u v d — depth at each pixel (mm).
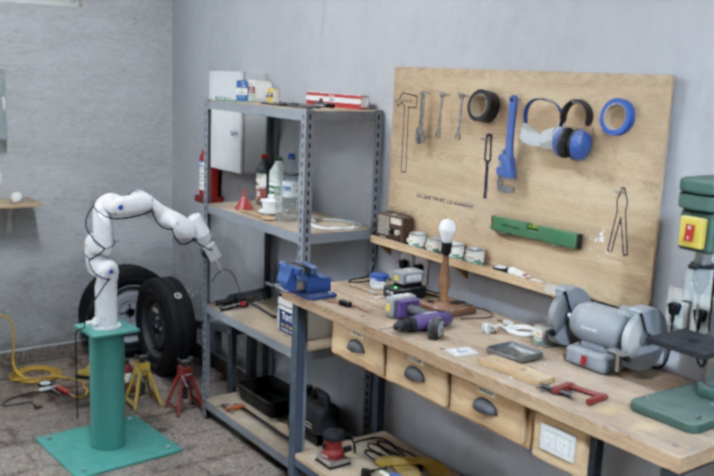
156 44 5264
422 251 3376
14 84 4828
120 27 5119
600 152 2760
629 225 2693
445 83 3319
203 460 3962
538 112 2955
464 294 3372
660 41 2589
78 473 3763
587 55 2808
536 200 2994
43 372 4995
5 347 5051
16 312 5053
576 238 2837
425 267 3536
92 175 5174
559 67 2905
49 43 4900
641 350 2516
